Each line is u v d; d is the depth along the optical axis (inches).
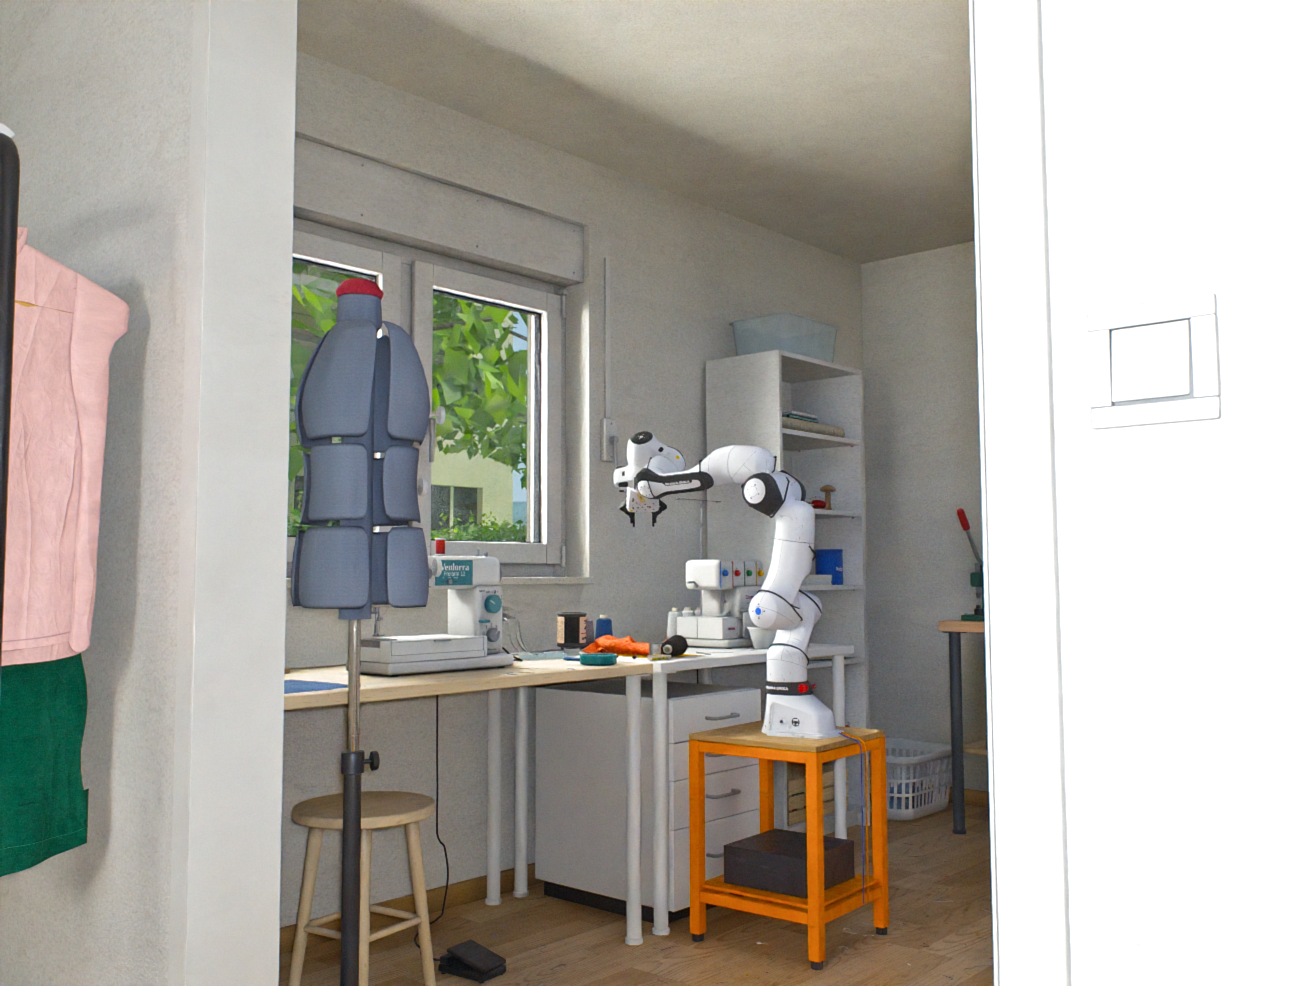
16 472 64.57
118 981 69.23
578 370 158.26
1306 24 29.10
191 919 63.39
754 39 123.22
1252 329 29.56
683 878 126.45
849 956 116.39
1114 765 31.27
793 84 134.56
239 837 65.74
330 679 105.31
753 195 173.78
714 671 170.15
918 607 201.19
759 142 152.53
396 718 130.40
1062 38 33.33
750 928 125.77
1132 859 30.82
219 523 65.84
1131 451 31.41
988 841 166.30
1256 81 29.81
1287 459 28.86
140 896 67.95
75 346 67.06
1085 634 31.97
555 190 153.91
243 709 66.34
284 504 69.00
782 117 144.24
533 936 123.30
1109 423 31.53
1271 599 28.94
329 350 80.07
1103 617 31.67
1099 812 31.46
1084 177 32.68
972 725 193.40
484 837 139.01
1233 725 29.36
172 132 70.46
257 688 67.06
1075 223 32.78
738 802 134.49
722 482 129.97
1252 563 29.27
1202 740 29.83
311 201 126.65
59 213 81.41
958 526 197.00
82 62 80.14
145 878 67.65
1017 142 33.57
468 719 138.13
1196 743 29.92
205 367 65.70
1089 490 32.11
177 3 70.94
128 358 72.84
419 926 103.74
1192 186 30.72
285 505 69.05
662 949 118.83
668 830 126.19
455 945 112.40
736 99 138.73
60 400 66.52
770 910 115.90
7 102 89.35
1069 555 32.39
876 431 208.62
